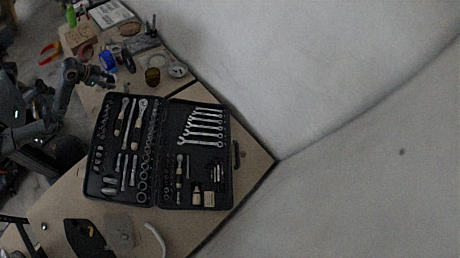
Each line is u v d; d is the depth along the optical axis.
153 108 0.764
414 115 0.215
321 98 0.553
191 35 0.804
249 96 0.792
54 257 0.334
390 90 0.362
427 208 0.096
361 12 0.307
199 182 0.710
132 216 0.574
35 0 1.644
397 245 0.102
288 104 0.669
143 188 0.608
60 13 1.797
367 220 0.175
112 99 0.714
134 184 0.606
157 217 0.609
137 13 1.021
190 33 0.799
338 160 0.391
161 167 0.661
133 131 0.705
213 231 0.717
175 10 0.762
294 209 0.379
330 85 0.502
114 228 0.525
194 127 0.808
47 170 0.780
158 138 0.702
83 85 0.707
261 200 0.619
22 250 0.208
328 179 0.363
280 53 0.562
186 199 0.655
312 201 0.345
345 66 0.432
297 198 0.415
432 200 0.094
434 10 0.141
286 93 0.645
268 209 0.500
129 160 0.650
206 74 0.911
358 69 0.407
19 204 0.729
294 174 0.576
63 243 0.391
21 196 0.780
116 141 0.645
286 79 0.609
